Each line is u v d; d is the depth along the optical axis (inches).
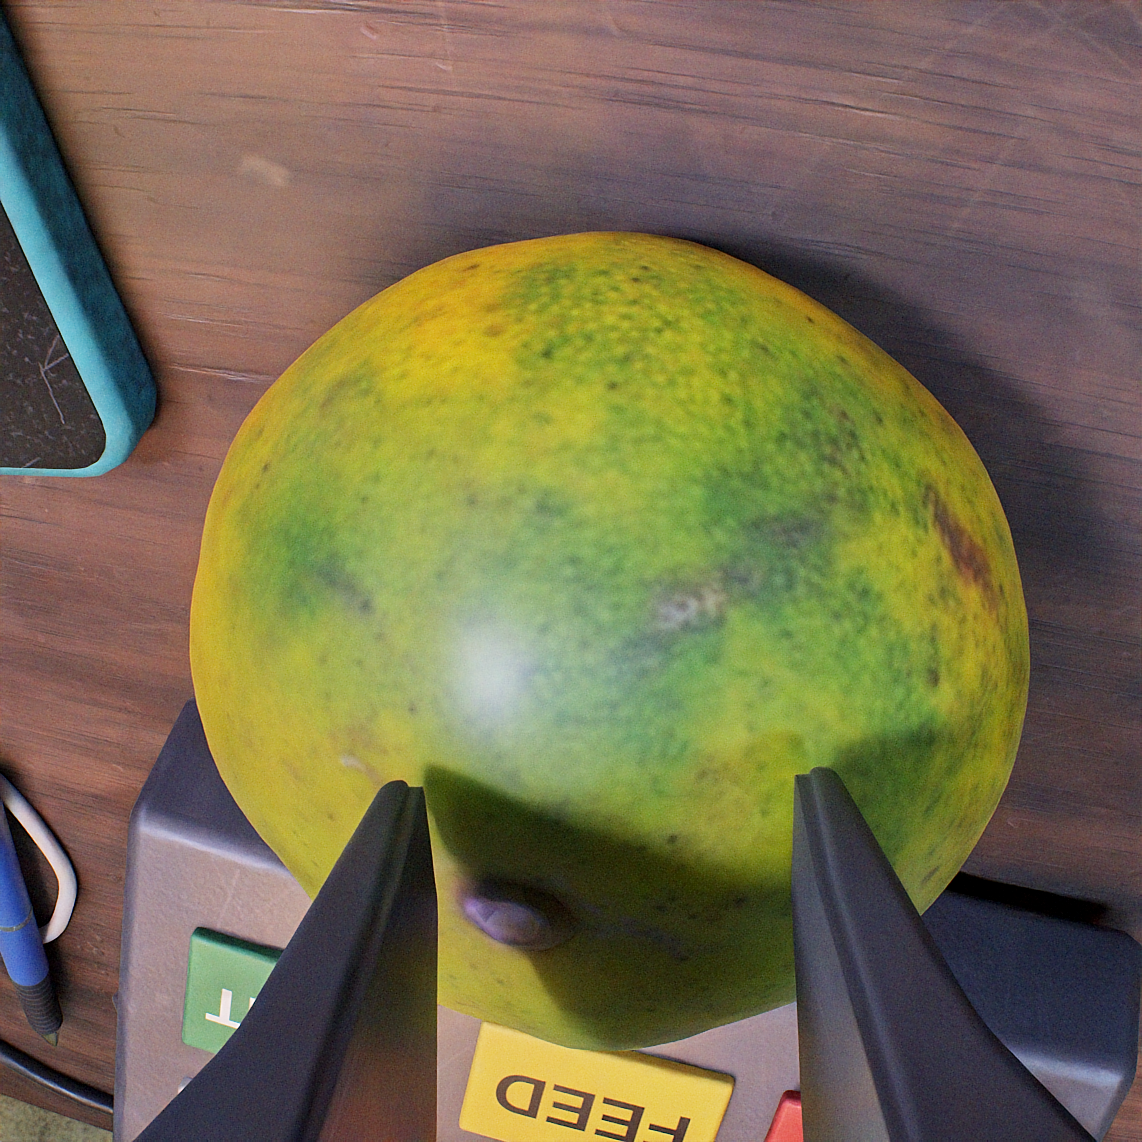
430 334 4.49
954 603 4.46
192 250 6.20
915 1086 2.81
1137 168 4.83
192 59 5.46
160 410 7.02
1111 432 5.72
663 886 4.31
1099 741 7.13
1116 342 5.40
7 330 6.25
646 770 4.11
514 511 4.10
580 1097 7.72
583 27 4.99
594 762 4.08
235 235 6.09
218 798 7.85
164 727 9.23
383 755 4.28
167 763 7.97
